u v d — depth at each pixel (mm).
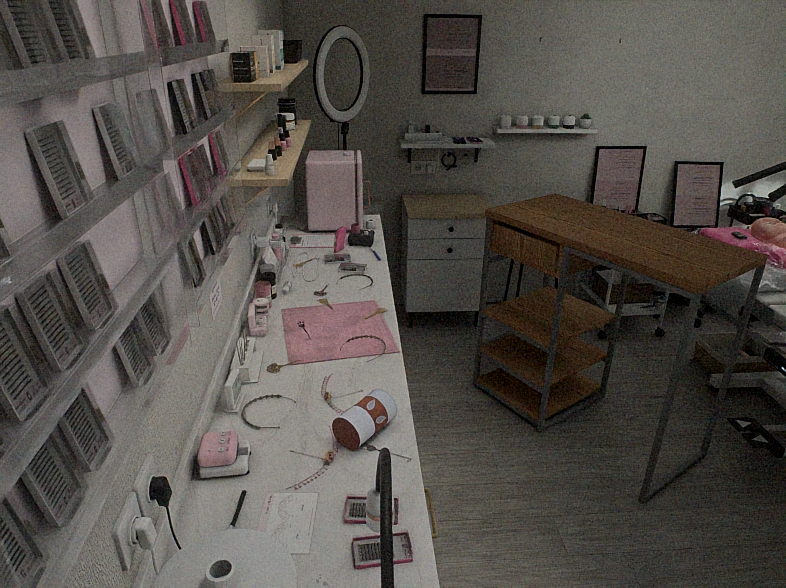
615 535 2181
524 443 2660
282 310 1889
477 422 2797
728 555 2097
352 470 1225
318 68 2655
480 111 3448
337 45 3236
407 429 1350
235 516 1094
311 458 1257
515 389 2941
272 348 1677
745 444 2661
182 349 1202
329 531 1077
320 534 1070
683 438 2698
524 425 2779
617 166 3631
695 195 3703
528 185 3667
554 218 2549
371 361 1619
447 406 2912
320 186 2495
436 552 2106
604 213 2625
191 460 1193
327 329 1776
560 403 2835
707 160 3677
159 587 671
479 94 3405
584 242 2273
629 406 2923
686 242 2286
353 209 2550
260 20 2343
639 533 2190
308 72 3286
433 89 3366
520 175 3635
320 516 1109
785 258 2827
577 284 3866
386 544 571
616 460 2559
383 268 2228
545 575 2020
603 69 3391
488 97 3416
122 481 878
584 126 3442
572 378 3037
